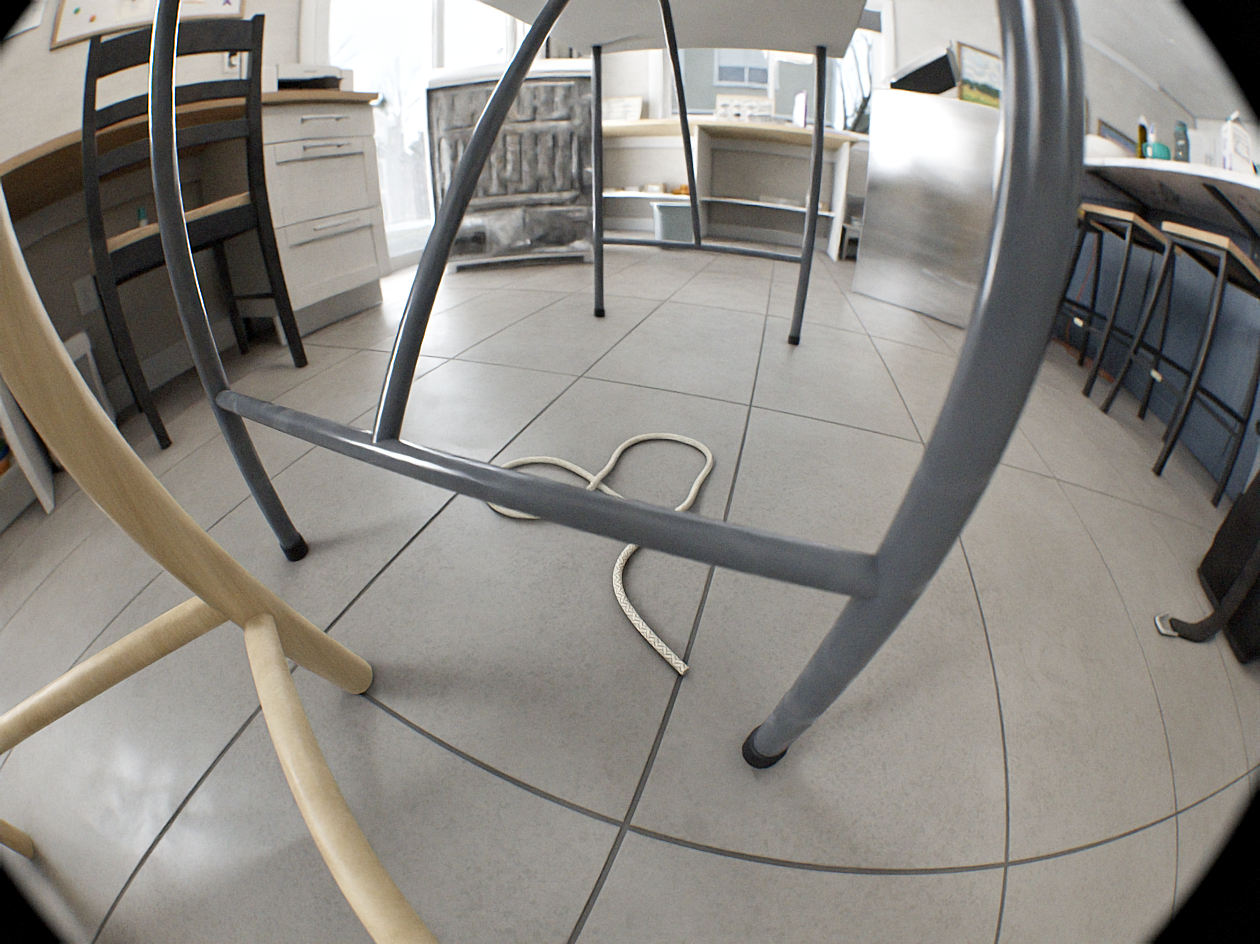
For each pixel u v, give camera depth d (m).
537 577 0.395
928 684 0.271
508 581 0.390
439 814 0.211
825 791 0.217
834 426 0.626
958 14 1.293
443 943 0.133
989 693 0.247
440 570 0.398
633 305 1.191
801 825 0.200
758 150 2.667
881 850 0.170
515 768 0.245
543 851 0.197
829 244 2.704
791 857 0.182
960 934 0.090
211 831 0.146
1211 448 0.439
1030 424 0.653
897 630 0.322
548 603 0.370
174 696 0.229
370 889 0.087
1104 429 0.652
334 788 0.124
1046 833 0.121
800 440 0.592
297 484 0.507
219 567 0.162
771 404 0.684
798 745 0.251
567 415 0.652
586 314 1.113
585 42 0.673
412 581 0.384
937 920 0.108
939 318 1.315
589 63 1.336
